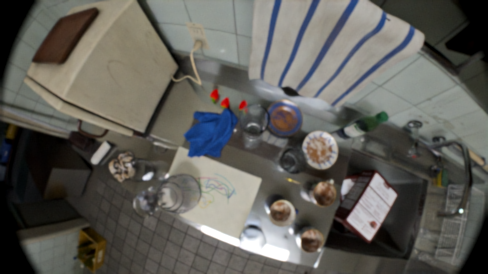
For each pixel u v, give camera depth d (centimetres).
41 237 64.3
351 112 51.1
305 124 57.1
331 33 17.6
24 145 148.4
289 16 18.3
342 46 18.3
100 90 32.1
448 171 49.8
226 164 54.4
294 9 17.0
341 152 54.4
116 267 113.7
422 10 14.5
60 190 97.1
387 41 14.5
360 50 18.4
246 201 51.4
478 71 14.1
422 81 26.6
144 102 50.6
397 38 13.3
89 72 27.2
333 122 57.1
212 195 52.0
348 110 50.8
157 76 52.1
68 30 27.9
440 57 11.9
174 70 60.4
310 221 49.2
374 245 59.3
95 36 25.9
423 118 36.7
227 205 51.2
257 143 55.9
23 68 42.4
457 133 31.3
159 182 53.3
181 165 54.5
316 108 58.5
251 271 115.9
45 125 62.4
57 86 23.3
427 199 47.8
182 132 57.4
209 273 115.7
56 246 78.8
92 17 26.8
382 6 18.4
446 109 27.8
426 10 14.0
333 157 52.5
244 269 116.5
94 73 28.6
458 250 37.3
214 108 59.3
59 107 22.6
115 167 52.2
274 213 49.3
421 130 42.1
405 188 62.0
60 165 96.9
